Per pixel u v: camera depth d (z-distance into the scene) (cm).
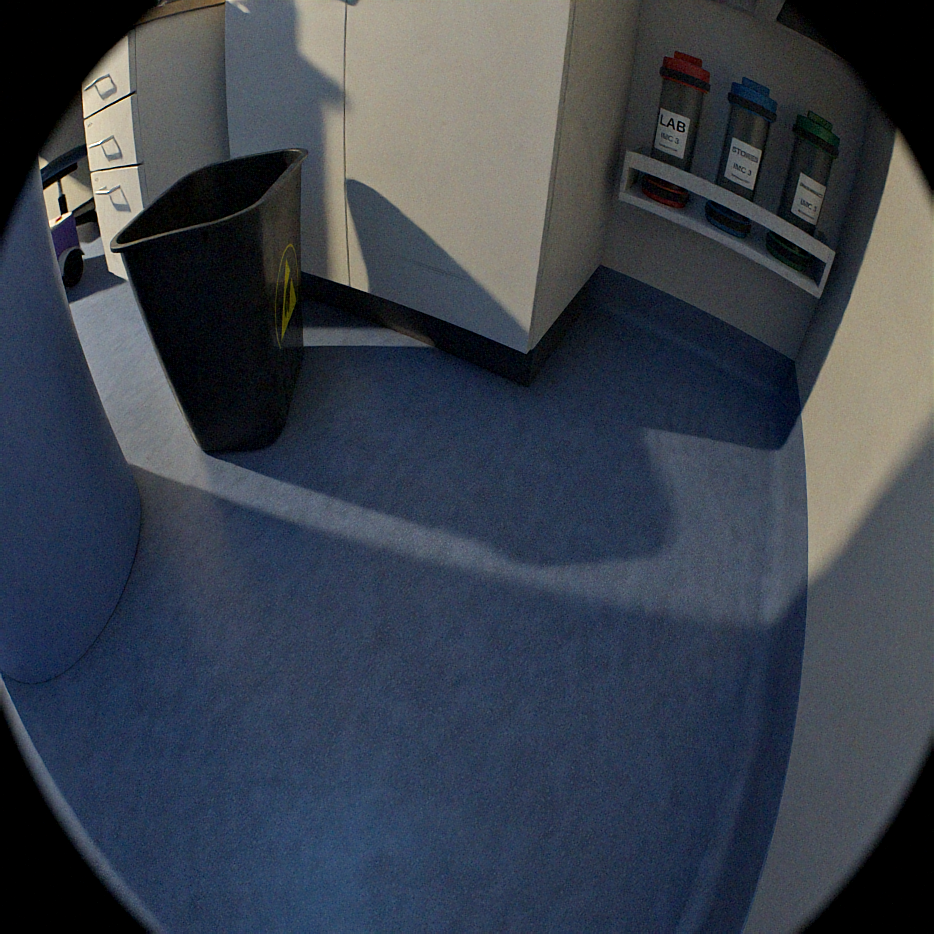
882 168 46.0
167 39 56.3
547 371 94.9
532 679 55.5
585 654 57.9
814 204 63.1
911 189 35.5
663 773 47.6
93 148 73.9
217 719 47.2
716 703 53.3
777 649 55.1
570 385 92.7
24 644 37.1
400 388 88.0
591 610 62.1
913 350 35.9
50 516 39.1
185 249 47.7
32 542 36.2
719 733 50.5
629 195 81.9
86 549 46.5
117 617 52.4
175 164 77.5
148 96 61.0
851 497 47.5
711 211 77.5
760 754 45.5
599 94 63.8
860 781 23.7
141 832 34.9
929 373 31.5
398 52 56.7
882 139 44.7
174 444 74.9
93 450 48.8
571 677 55.8
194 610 55.9
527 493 74.3
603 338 105.4
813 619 47.8
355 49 58.8
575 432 84.1
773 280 86.3
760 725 49.1
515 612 61.3
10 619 34.1
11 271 26.9
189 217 68.4
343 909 35.6
